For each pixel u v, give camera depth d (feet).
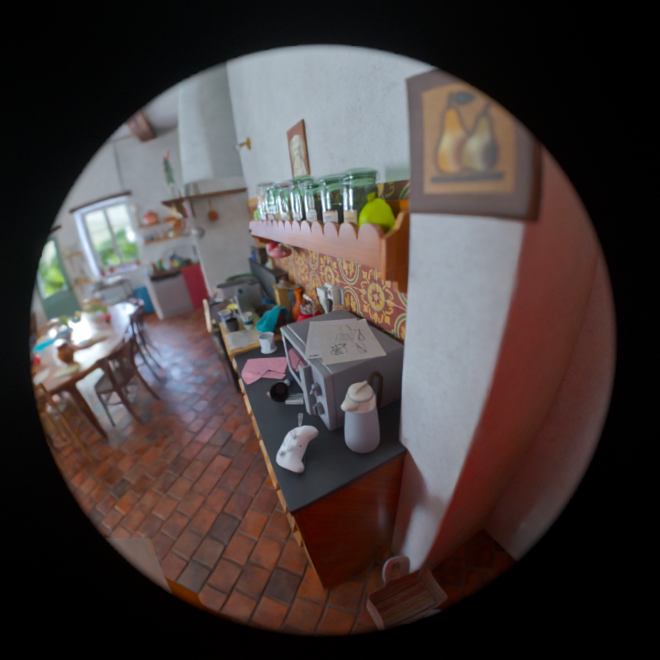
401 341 3.073
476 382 1.629
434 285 1.720
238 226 8.407
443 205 1.380
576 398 2.343
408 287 1.968
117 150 12.892
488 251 1.295
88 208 13.570
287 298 6.159
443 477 2.238
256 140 5.691
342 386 2.729
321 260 4.421
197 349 11.533
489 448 2.071
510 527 3.552
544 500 2.897
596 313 1.975
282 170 4.847
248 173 7.187
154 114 10.215
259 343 4.978
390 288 2.959
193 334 13.035
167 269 15.008
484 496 2.897
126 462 6.262
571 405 2.411
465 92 1.000
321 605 3.480
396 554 3.966
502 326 1.356
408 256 1.995
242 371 4.295
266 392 3.759
